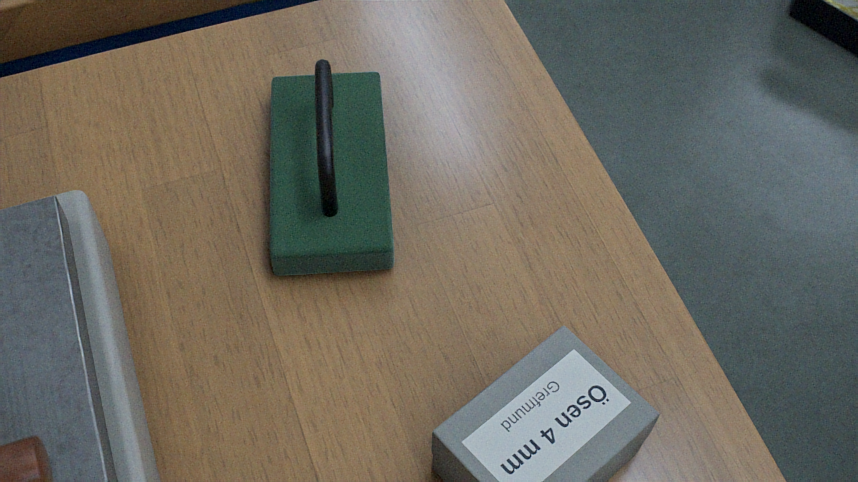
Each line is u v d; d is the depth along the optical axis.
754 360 1.411
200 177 0.510
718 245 1.528
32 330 0.376
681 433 0.432
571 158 0.522
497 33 0.576
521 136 0.530
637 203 1.573
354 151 0.497
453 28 0.578
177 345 0.453
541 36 1.790
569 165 0.520
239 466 0.419
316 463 0.421
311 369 0.447
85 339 0.385
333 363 0.449
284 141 0.500
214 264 0.479
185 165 0.515
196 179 0.509
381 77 0.554
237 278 0.475
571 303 0.470
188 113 0.536
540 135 0.531
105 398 0.382
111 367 0.391
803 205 1.577
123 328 0.439
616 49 1.775
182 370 0.445
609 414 0.393
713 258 1.514
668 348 0.457
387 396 0.440
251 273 0.477
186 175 0.511
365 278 0.476
